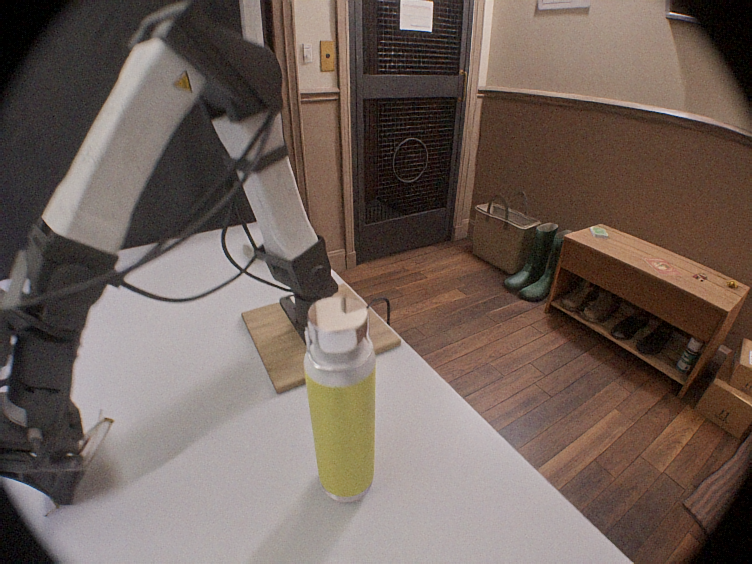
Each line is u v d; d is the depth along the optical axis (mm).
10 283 260
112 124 275
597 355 1619
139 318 649
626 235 1687
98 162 274
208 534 337
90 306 287
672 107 1384
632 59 1462
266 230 466
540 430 1282
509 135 2200
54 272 265
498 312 1918
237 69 316
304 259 489
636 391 1420
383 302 2004
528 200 2212
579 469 1139
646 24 1348
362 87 1869
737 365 1173
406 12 1786
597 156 1758
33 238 270
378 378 525
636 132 1556
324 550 329
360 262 2414
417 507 366
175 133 853
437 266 2363
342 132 1903
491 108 2258
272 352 553
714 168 1308
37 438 284
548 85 1874
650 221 1614
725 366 1293
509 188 2315
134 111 283
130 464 398
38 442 281
